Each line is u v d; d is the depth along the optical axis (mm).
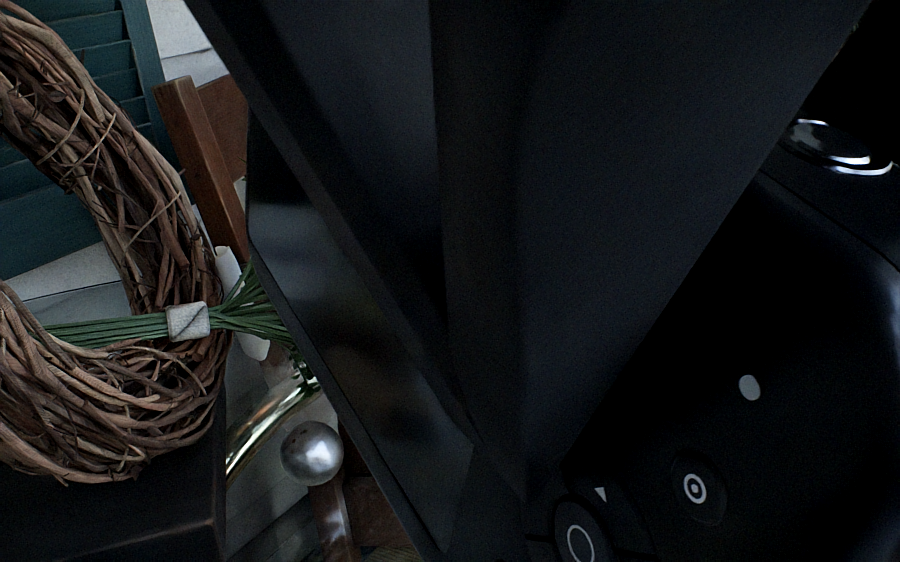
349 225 55
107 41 1342
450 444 89
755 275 51
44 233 1261
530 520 77
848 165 57
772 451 52
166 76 1485
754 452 53
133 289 680
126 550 497
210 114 1072
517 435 53
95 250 1401
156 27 1455
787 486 52
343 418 115
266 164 124
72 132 649
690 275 56
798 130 60
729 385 54
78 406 453
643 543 64
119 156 681
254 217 134
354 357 108
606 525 68
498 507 83
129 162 656
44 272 1331
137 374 519
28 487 564
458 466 89
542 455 60
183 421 600
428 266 57
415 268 57
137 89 1389
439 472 93
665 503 61
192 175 1035
